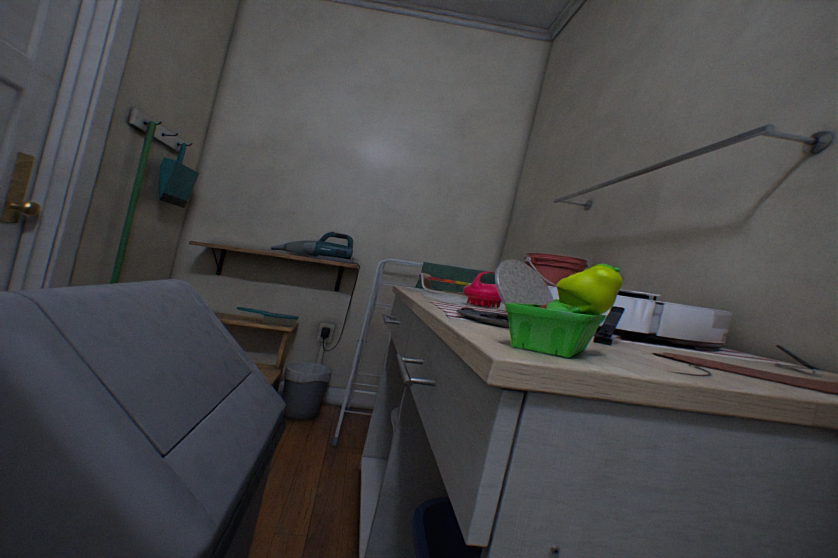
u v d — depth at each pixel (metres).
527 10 2.122
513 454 0.338
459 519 0.364
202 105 2.051
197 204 2.168
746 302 0.773
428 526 0.867
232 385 0.504
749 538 0.352
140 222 1.761
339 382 2.220
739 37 0.947
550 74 2.189
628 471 0.344
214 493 0.346
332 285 2.217
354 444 1.755
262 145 2.192
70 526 0.278
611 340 0.535
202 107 2.056
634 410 0.345
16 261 1.281
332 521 1.215
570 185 1.631
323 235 2.088
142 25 1.475
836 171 0.673
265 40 2.193
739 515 0.351
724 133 0.923
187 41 1.783
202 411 0.411
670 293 0.967
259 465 0.469
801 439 0.355
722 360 0.554
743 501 0.351
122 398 0.327
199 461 0.357
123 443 0.299
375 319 2.233
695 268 0.912
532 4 2.072
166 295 0.511
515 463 0.338
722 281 0.835
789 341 0.681
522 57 2.289
